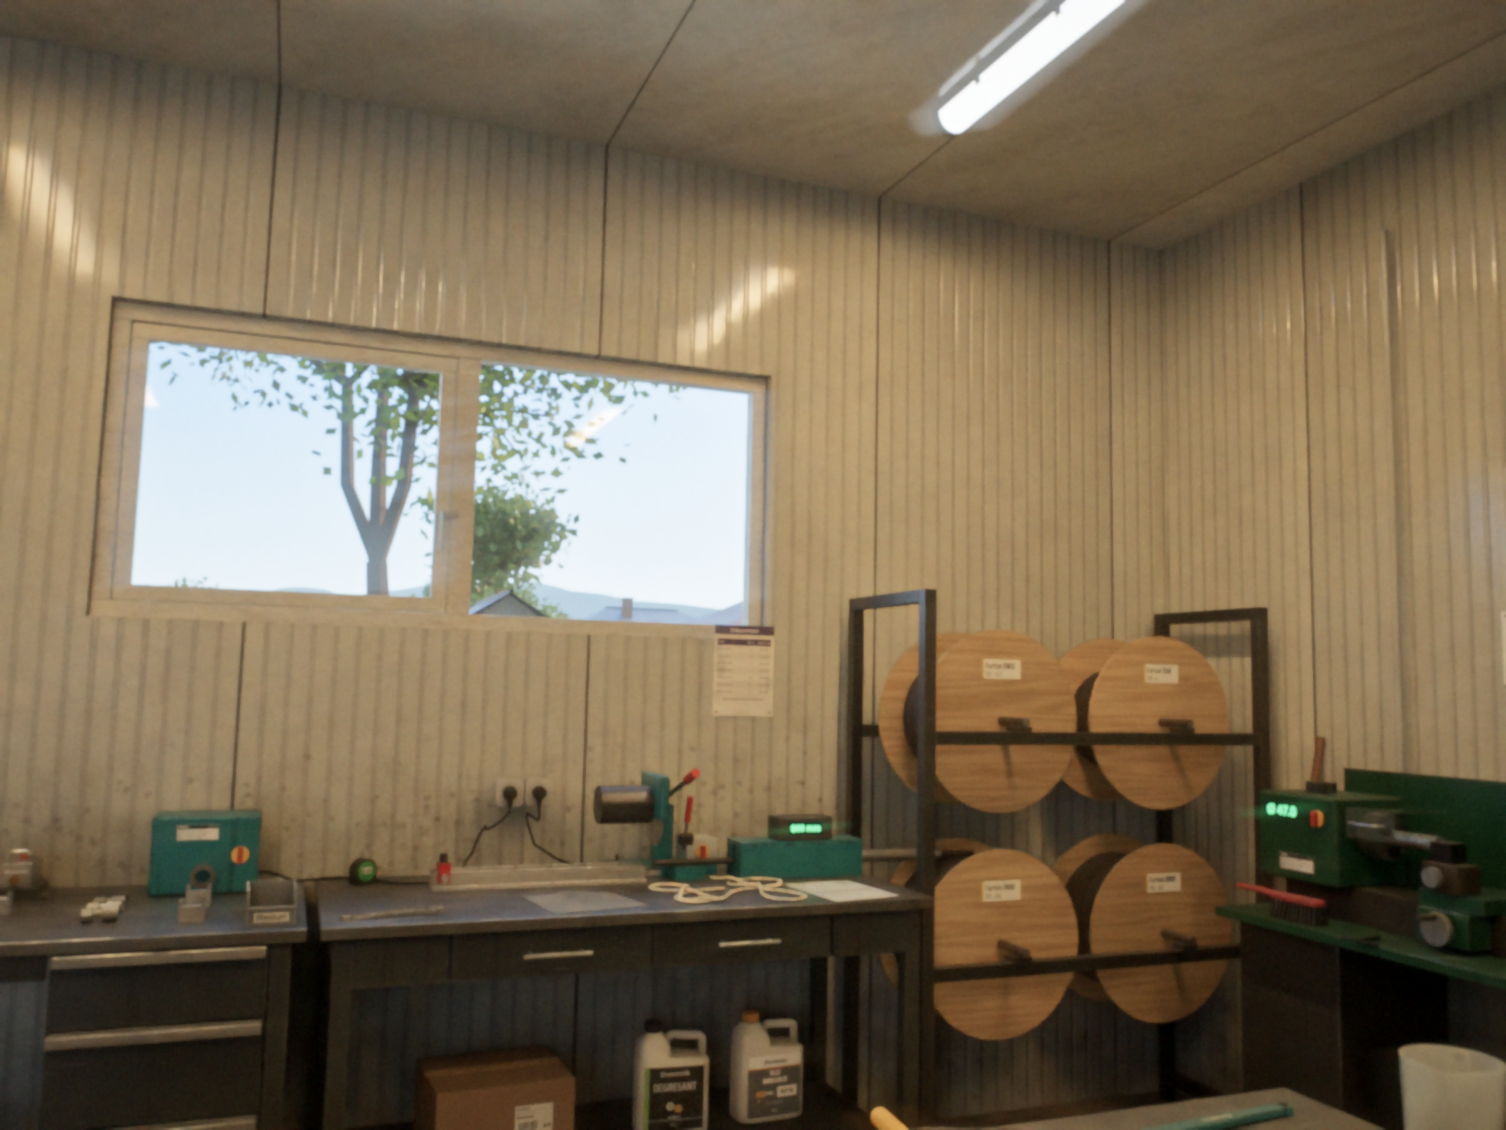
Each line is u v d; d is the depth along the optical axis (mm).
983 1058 4087
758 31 3174
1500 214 3339
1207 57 3250
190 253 3390
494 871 3267
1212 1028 4188
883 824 4027
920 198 4238
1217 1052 4158
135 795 3221
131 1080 2562
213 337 3444
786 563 3980
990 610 4253
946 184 4115
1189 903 3895
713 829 3807
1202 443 4406
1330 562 3826
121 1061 2558
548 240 3778
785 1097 3424
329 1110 2699
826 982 3801
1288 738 3946
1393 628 3536
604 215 3854
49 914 2772
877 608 3853
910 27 3138
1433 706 3450
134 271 3333
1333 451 3840
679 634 3870
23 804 3124
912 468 4188
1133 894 3818
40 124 3278
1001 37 3176
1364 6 2990
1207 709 3991
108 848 3187
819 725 3973
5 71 3258
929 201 4262
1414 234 3600
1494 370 3330
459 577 3634
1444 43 3149
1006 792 3679
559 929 2922
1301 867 3305
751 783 3868
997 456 4321
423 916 2856
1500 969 2687
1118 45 3201
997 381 4349
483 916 2873
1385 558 3632
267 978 2691
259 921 2705
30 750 3140
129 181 3348
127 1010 2571
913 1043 3242
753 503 4005
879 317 4192
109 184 3329
